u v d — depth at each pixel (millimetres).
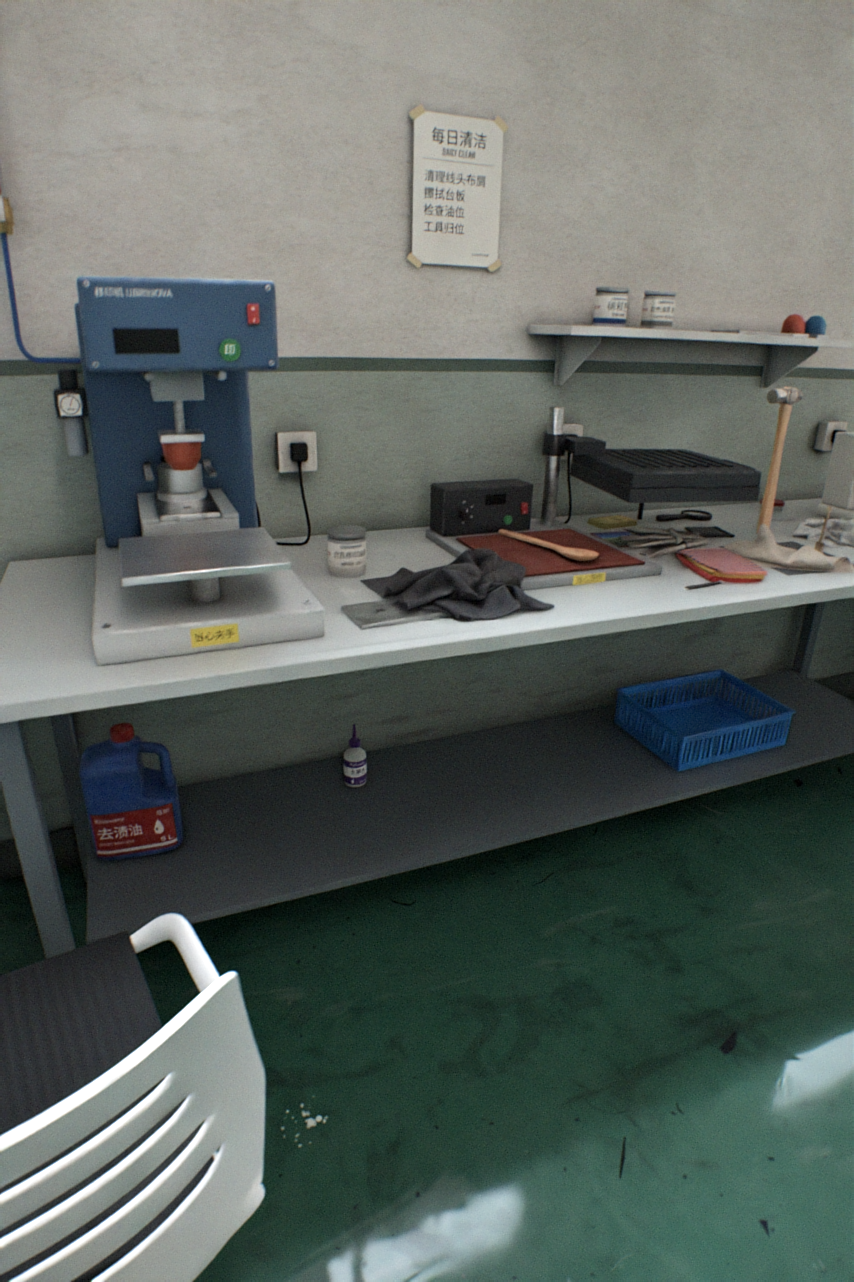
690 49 1661
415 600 1270
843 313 2120
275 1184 1138
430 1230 1081
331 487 1731
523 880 1825
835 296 2086
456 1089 1302
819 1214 1098
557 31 1539
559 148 1637
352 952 1597
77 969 869
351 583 1423
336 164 1480
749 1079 1323
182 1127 498
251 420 1606
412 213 1572
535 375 1822
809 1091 1298
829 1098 1284
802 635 2489
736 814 2093
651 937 1653
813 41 1768
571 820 1729
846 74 1836
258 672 1062
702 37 1661
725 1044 1391
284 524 1721
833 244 2017
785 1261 1037
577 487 1989
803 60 1777
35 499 1498
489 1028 1424
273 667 1069
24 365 1403
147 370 991
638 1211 1109
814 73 1801
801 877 1845
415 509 1833
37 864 1081
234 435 1443
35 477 1483
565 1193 1135
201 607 1143
